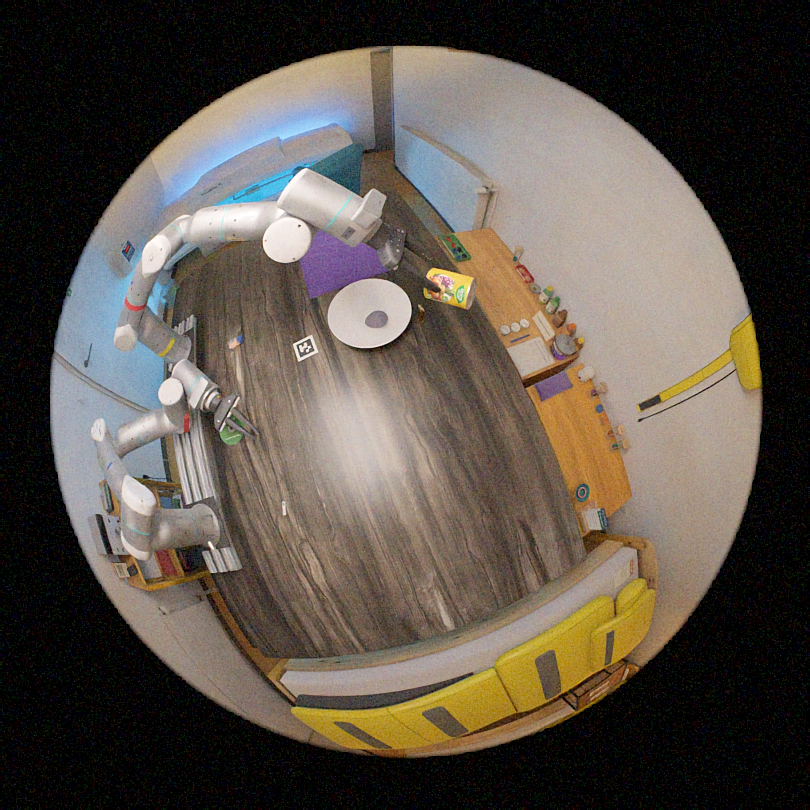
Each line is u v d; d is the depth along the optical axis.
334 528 0.799
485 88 0.611
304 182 0.361
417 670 0.787
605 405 1.228
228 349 0.966
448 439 0.875
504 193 1.250
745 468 0.235
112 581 0.362
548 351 1.318
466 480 0.840
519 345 1.325
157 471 1.403
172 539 0.495
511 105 0.627
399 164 2.078
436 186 1.728
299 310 1.005
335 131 1.529
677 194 0.243
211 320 1.009
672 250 0.468
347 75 1.087
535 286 1.431
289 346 0.963
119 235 0.833
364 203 0.413
